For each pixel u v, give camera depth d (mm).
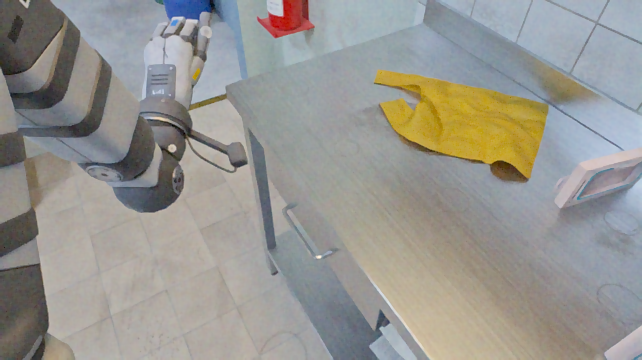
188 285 1587
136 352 1418
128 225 1777
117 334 1460
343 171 812
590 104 879
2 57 220
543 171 814
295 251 1458
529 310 620
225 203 1861
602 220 734
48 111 262
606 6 801
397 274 659
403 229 718
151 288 1578
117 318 1499
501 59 1029
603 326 605
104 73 301
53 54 250
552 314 616
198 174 1981
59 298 1551
